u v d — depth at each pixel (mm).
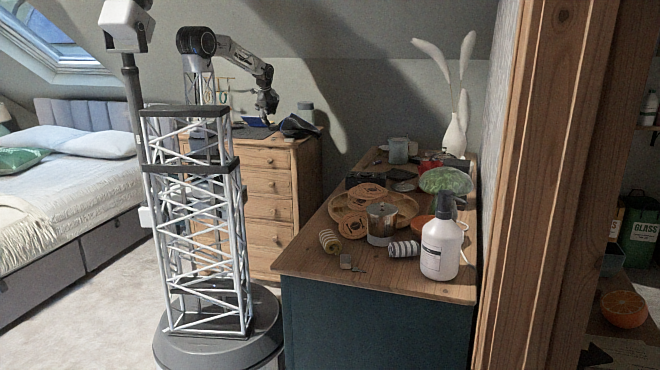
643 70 526
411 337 1088
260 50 2538
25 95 3901
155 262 2984
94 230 2797
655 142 2781
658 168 2826
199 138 1680
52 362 2102
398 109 2459
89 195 2664
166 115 1500
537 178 607
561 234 612
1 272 2180
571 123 559
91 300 2577
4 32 3144
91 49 2902
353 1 2020
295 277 1136
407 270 1100
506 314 694
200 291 1753
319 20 2191
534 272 655
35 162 3014
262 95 2093
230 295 1745
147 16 1514
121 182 2897
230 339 1793
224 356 1727
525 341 700
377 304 1085
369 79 2451
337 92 2535
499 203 677
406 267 1114
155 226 1649
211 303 2031
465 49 1876
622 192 2942
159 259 1697
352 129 2585
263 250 2554
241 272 1730
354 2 2025
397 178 1711
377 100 2478
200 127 1606
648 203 2662
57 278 2569
